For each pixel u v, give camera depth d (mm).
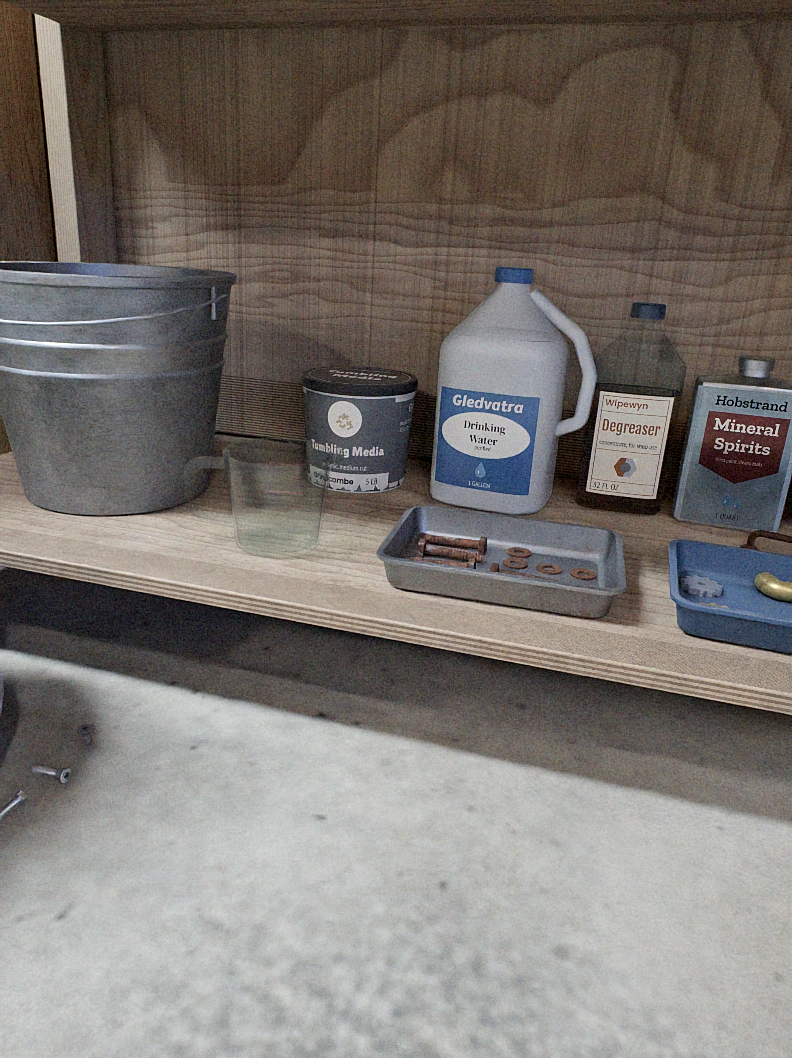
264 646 885
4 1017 458
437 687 822
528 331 848
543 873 585
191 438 853
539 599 660
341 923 533
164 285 745
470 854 599
